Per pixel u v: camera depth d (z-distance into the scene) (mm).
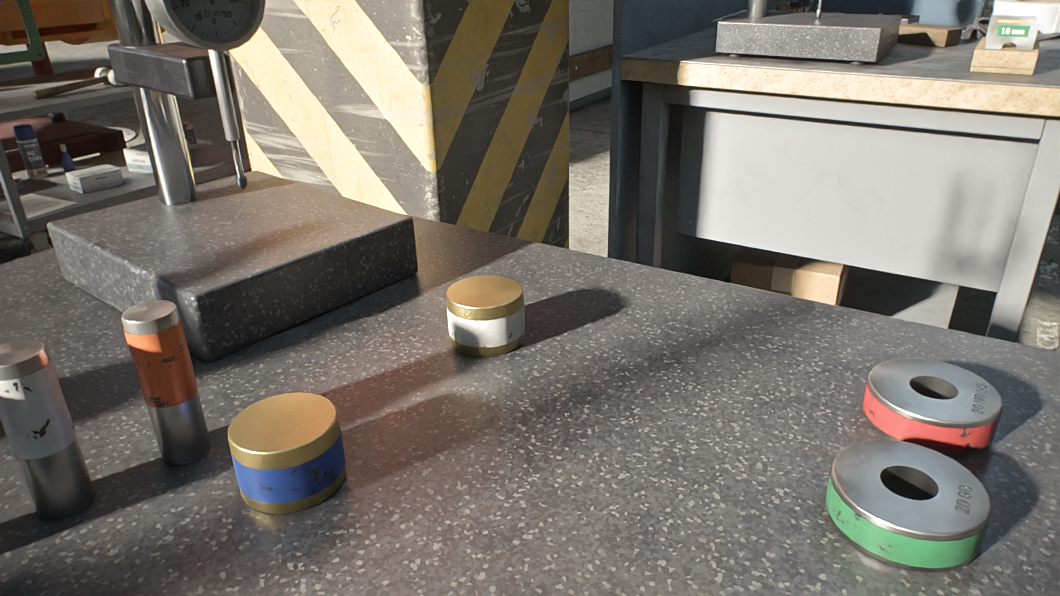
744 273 1791
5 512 304
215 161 3195
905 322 437
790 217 1372
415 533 290
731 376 387
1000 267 1228
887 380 349
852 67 1205
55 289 492
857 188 1294
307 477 297
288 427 301
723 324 438
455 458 330
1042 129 1094
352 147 1138
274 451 288
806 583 266
